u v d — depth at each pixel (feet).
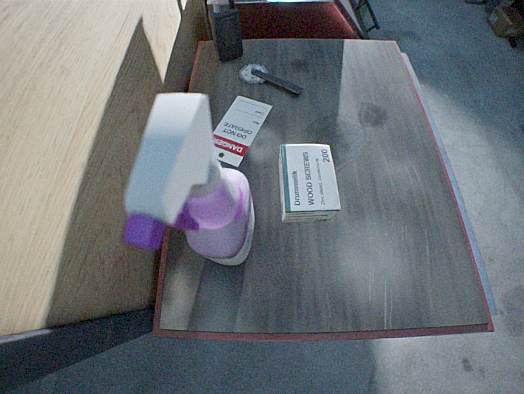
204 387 3.277
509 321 3.432
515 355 3.239
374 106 1.450
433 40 6.206
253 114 1.442
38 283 0.620
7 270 0.535
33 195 0.614
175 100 0.387
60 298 0.693
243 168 1.300
